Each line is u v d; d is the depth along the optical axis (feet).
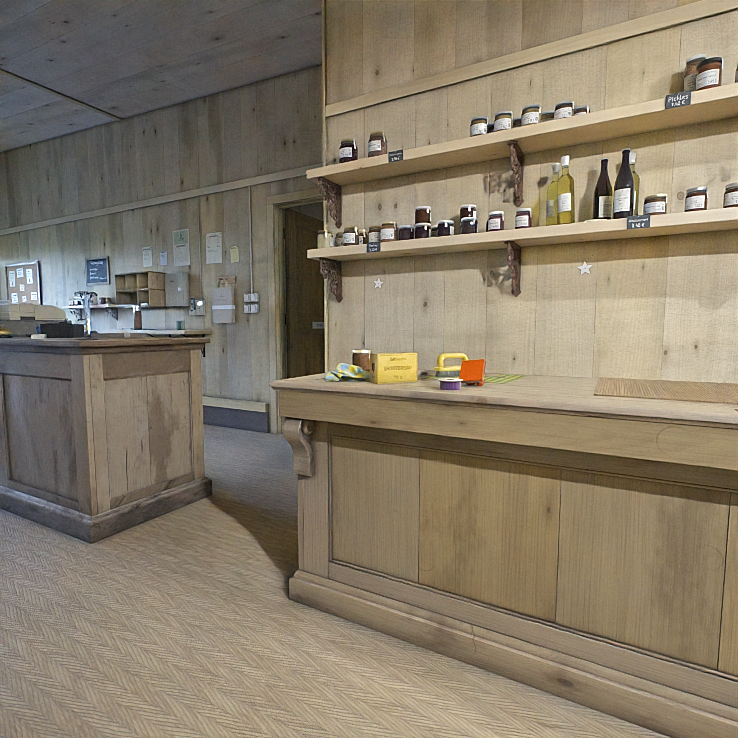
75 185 18.013
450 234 7.643
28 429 7.776
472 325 8.173
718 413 3.174
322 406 4.798
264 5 9.976
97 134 17.095
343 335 9.496
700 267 6.520
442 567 4.611
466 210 7.710
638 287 6.907
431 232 8.080
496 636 4.330
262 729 3.711
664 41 6.515
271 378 13.881
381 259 8.938
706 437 3.221
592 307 7.224
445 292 8.365
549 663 4.068
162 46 11.701
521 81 7.464
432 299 8.499
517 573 4.249
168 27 10.898
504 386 4.605
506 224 7.756
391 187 8.716
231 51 11.795
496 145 7.163
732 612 3.477
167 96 14.453
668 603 3.678
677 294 6.676
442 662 4.452
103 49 11.948
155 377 7.846
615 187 6.435
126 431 7.433
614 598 3.867
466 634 4.444
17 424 7.946
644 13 6.600
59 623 5.038
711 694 3.555
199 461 8.697
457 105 7.991
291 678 4.250
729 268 6.364
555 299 7.477
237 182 13.903
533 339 7.694
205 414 15.337
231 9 10.153
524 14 7.361
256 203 13.690
